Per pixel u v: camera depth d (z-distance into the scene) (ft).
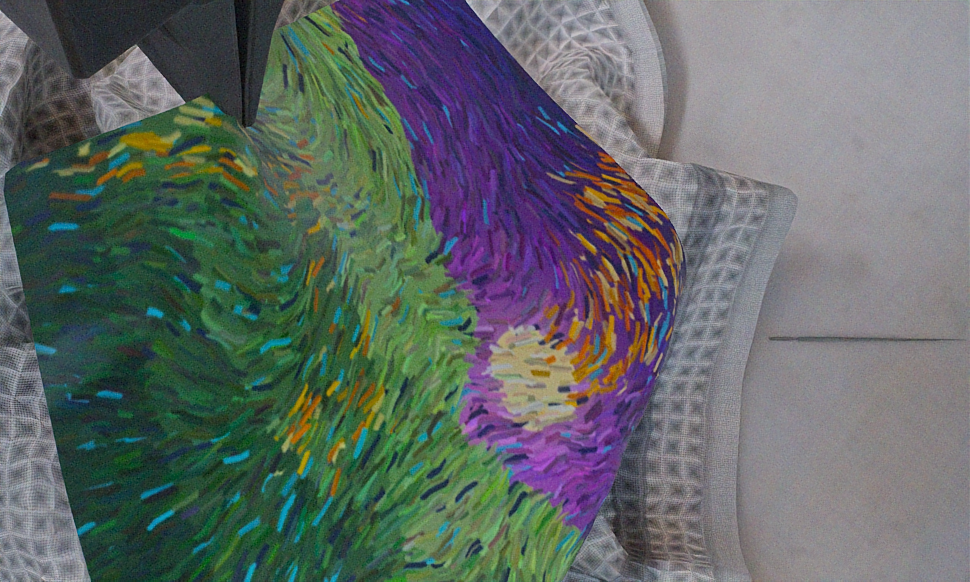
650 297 1.850
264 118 1.593
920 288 2.092
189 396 1.486
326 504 1.590
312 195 1.595
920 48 2.167
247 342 1.513
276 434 1.549
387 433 1.629
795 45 2.148
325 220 1.600
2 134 1.798
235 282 1.492
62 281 1.398
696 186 1.912
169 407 1.477
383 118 1.750
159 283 1.448
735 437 2.010
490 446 1.699
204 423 1.500
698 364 2.012
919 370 2.067
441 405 1.671
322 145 1.653
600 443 1.775
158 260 1.443
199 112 1.438
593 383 1.780
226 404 1.511
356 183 1.673
